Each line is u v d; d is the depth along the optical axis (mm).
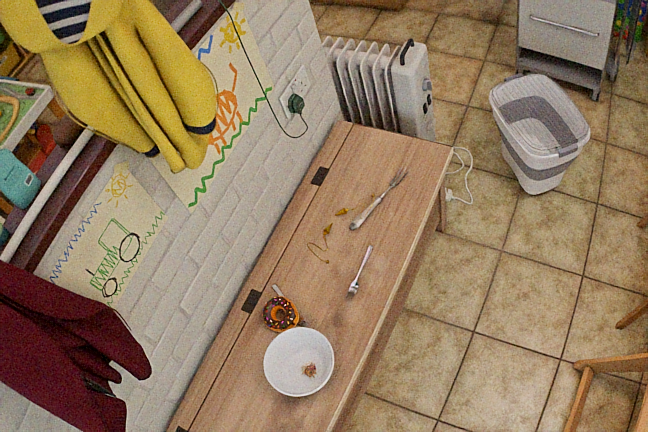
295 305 1393
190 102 843
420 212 1454
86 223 894
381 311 1327
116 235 976
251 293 1441
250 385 1298
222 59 1116
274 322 1337
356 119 1912
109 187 925
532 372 1552
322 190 1572
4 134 2178
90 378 890
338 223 1498
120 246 995
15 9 559
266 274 1464
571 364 1526
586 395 1414
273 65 1311
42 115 3022
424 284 1818
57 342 756
